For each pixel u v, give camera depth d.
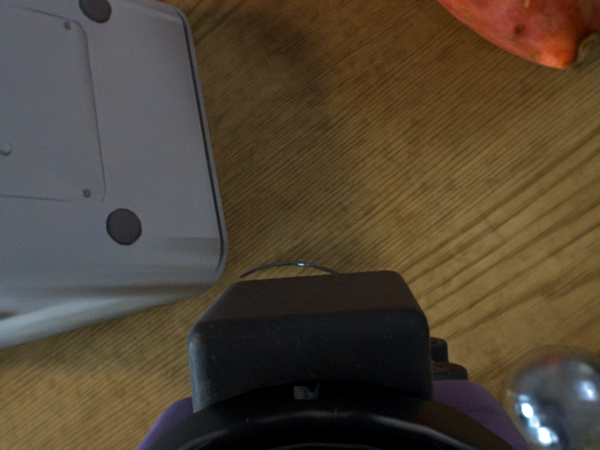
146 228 0.290
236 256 0.316
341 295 0.096
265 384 0.085
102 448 0.316
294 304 0.093
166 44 0.335
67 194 0.270
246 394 0.084
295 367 0.085
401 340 0.084
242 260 0.315
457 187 0.291
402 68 0.311
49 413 0.329
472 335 0.277
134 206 0.289
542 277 0.273
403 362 0.084
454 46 0.305
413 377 0.084
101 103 0.296
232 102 0.334
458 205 0.290
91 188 0.278
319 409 0.075
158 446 0.081
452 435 0.074
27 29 0.283
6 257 0.247
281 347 0.085
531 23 0.253
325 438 0.076
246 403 0.080
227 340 0.085
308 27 0.330
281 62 0.330
